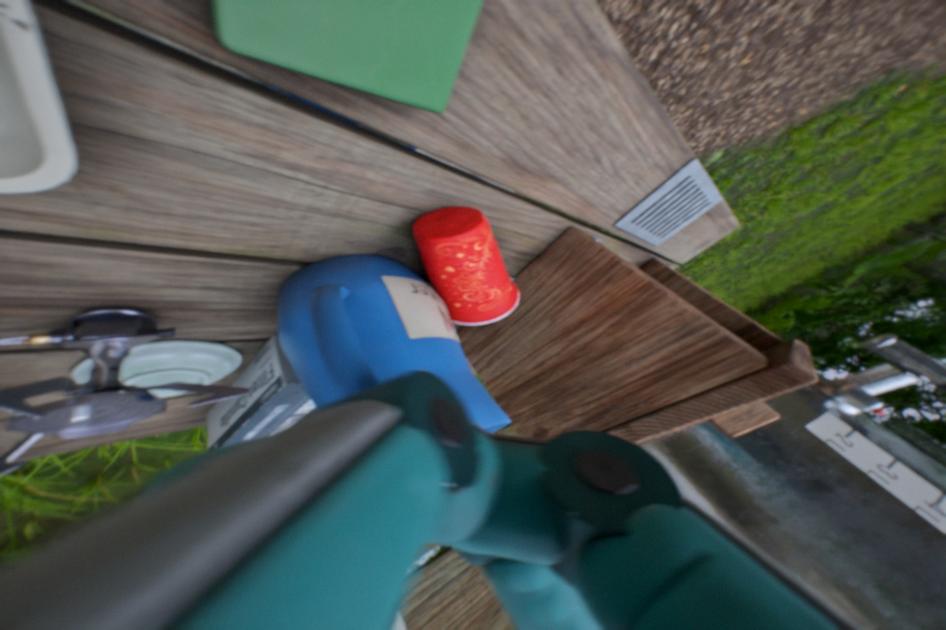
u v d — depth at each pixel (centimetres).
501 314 26.6
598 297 28.7
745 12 95.9
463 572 38.1
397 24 11.3
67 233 14.6
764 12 98.5
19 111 10.5
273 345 27.0
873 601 18.9
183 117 12.6
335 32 10.8
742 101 131.5
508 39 14.8
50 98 9.1
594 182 26.8
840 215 392.6
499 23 14.1
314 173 16.7
